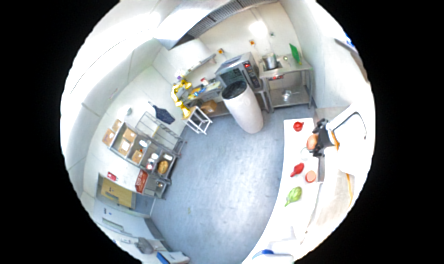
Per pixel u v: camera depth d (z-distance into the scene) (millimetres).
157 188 2104
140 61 1467
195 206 1462
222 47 1581
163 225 1324
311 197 266
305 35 513
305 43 662
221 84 1877
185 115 2299
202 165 2068
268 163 1331
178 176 2253
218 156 1987
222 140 2201
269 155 1400
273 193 995
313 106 1274
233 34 1272
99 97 740
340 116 94
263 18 784
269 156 1390
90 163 690
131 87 1917
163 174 2309
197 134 2907
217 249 618
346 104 273
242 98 1250
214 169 1835
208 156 2138
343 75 205
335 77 349
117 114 1618
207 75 2331
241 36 1264
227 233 844
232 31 1220
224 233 860
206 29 1225
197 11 512
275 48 1215
